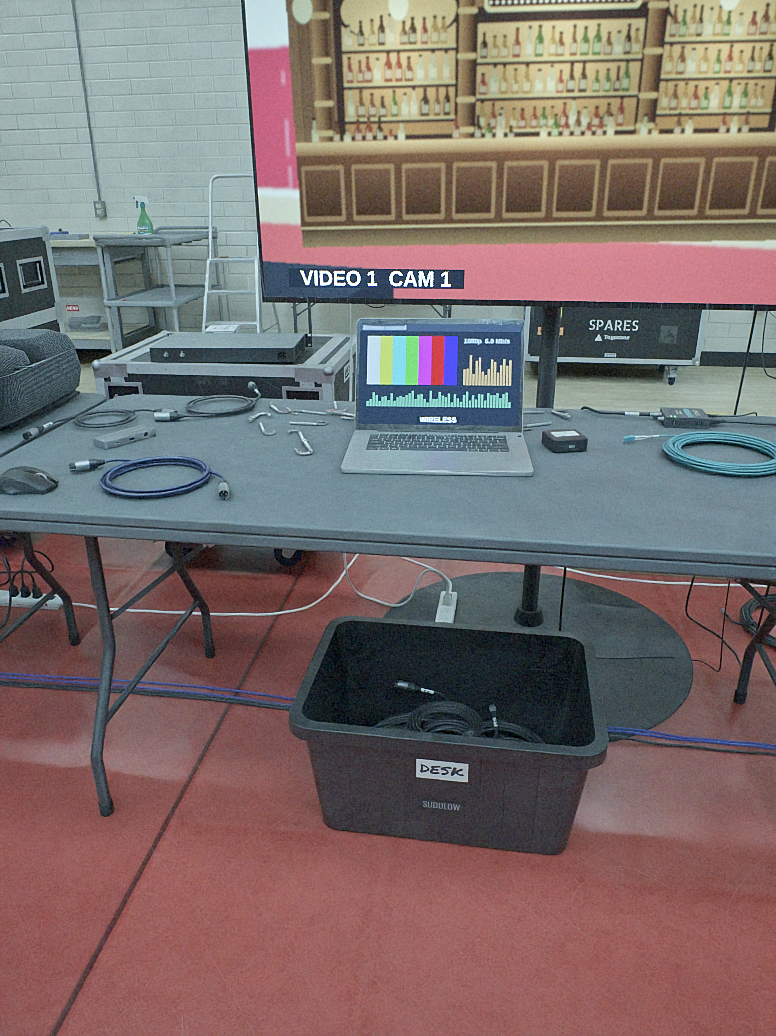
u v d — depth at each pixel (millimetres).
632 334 4964
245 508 1293
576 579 2603
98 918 1418
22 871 1517
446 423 1646
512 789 1467
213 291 5126
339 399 2431
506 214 1786
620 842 1573
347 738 1442
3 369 1656
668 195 1716
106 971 1321
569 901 1445
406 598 2492
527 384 5140
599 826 1613
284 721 1939
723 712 1956
